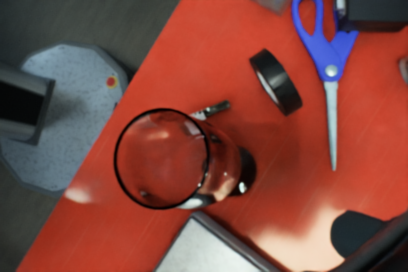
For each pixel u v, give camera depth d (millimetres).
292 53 373
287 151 361
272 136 367
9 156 1233
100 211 408
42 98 1196
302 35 361
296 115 363
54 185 1169
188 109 396
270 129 368
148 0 1466
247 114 377
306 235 346
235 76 386
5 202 1520
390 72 345
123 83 1154
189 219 335
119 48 1472
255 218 360
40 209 1469
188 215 379
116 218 401
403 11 325
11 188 1521
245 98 380
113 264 395
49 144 1196
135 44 1454
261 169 365
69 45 1229
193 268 328
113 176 409
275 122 368
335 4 341
